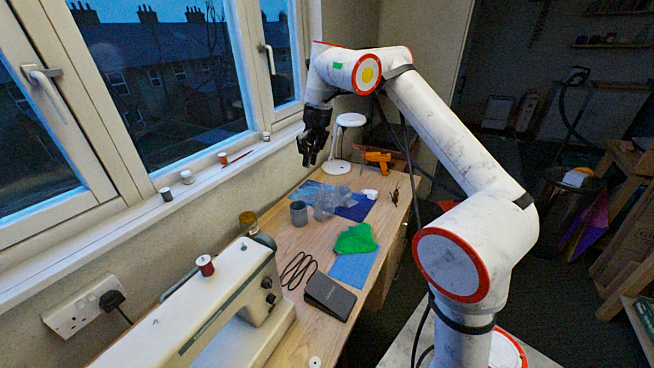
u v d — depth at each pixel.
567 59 3.272
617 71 3.100
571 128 2.397
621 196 1.481
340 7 1.397
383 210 1.156
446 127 0.473
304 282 0.845
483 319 0.380
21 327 0.569
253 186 1.131
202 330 0.468
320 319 0.736
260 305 0.624
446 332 0.422
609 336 1.333
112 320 0.738
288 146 1.288
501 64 3.637
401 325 1.418
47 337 0.614
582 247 1.649
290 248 0.977
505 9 3.348
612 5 2.773
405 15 1.790
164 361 0.413
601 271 1.563
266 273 0.612
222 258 0.586
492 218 0.354
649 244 1.392
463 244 0.319
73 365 0.678
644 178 1.393
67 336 0.619
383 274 1.283
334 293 0.770
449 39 1.725
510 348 0.574
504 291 0.352
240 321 0.665
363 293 0.803
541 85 3.522
